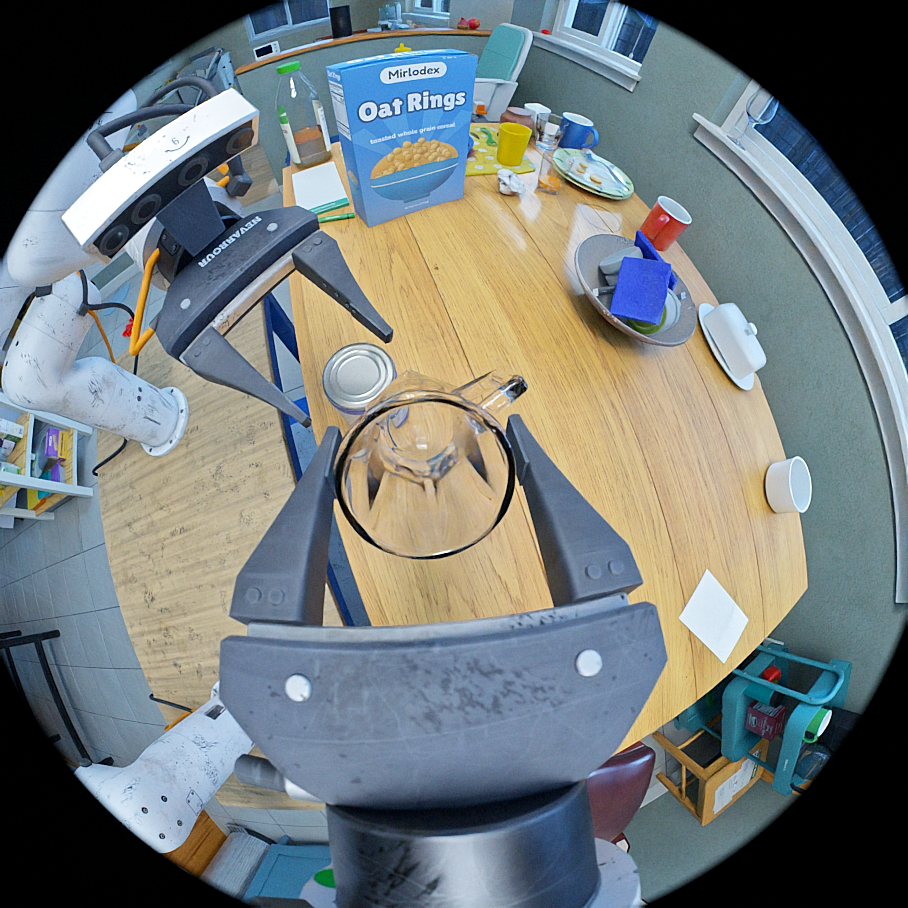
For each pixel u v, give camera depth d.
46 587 0.872
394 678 0.053
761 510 0.393
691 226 0.695
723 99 0.277
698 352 0.441
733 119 0.323
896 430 0.244
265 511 0.403
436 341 0.414
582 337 0.428
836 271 0.286
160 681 0.331
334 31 0.519
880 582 0.286
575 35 0.486
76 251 0.080
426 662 0.055
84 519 0.998
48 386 0.164
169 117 1.058
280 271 0.139
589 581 0.074
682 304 0.391
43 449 0.836
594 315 0.438
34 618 0.796
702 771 0.584
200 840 0.516
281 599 0.069
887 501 0.288
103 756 0.658
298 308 0.451
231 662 0.052
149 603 0.359
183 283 0.112
